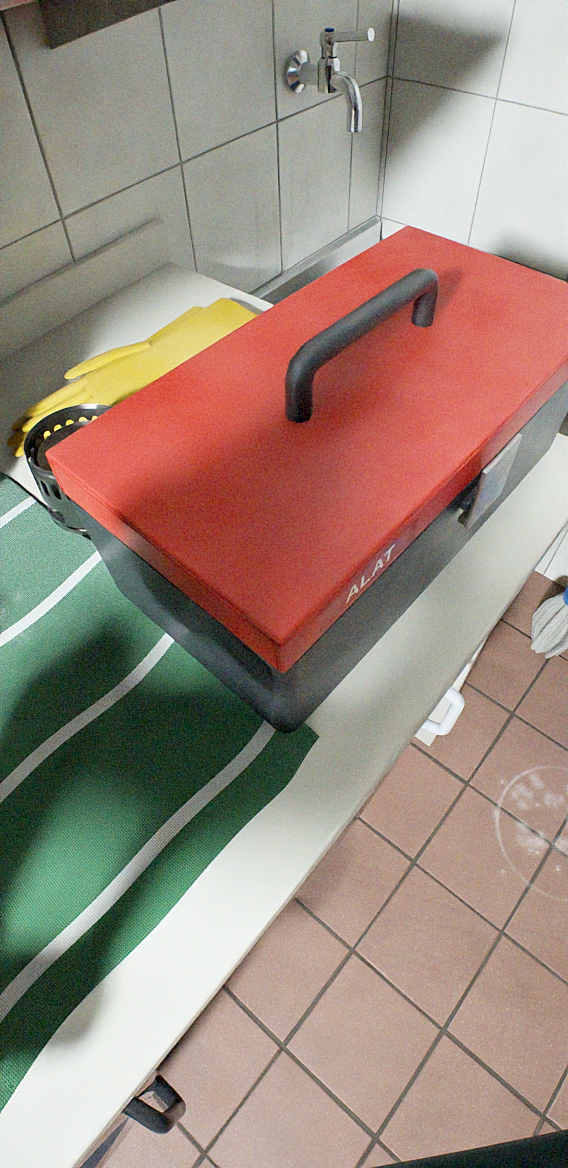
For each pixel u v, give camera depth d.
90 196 0.720
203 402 0.408
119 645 0.485
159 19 0.661
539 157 0.939
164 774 0.423
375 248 0.527
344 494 0.354
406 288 0.402
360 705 0.449
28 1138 0.303
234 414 0.399
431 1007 1.036
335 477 0.362
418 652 0.472
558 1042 0.993
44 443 0.534
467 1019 1.022
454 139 1.009
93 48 0.623
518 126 0.928
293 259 1.088
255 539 0.337
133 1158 0.921
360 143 1.054
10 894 0.378
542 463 0.587
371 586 0.363
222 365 0.432
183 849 0.392
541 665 1.427
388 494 0.353
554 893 1.136
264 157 0.901
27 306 0.714
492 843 1.198
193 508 0.352
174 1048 1.013
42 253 0.713
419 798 1.260
